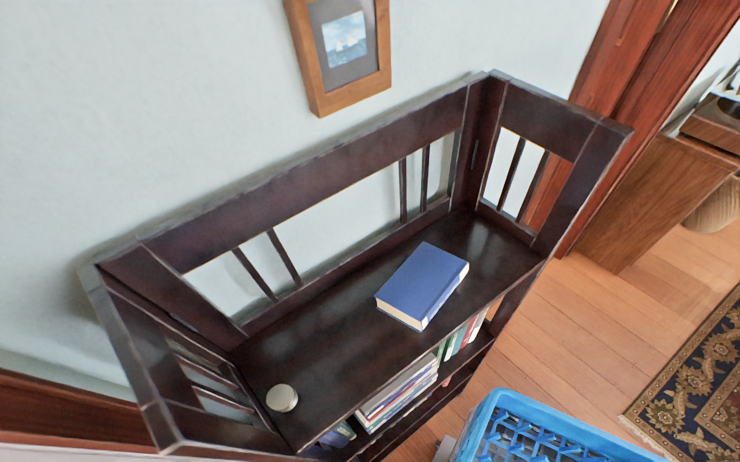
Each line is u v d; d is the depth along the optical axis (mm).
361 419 654
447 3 339
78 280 299
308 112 326
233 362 464
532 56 484
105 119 234
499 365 1563
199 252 327
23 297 280
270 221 356
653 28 975
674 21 957
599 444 536
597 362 1554
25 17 183
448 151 515
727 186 1670
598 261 1831
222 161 306
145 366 226
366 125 381
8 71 193
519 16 413
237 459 277
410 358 455
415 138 409
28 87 202
